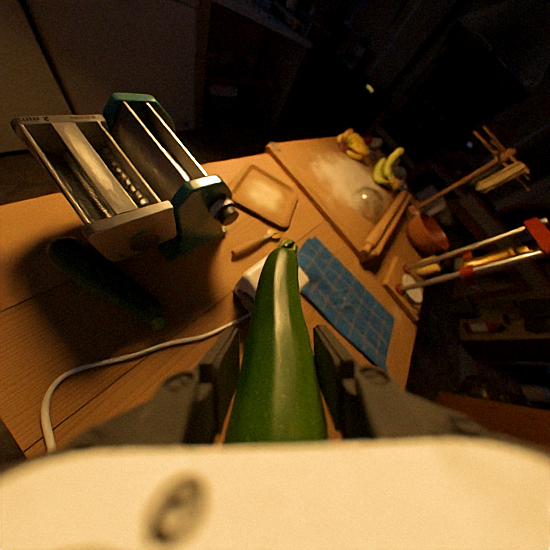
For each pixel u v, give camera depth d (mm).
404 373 465
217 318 316
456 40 1478
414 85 1932
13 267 223
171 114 1331
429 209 1098
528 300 1904
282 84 1968
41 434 180
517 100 1415
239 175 481
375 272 604
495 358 1976
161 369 251
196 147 1545
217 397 62
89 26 762
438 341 1970
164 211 206
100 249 184
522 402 1414
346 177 778
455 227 3102
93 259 232
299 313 113
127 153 231
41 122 181
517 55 1365
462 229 3051
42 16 658
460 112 1985
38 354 203
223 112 1806
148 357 251
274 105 2157
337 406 63
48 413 186
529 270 1898
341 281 503
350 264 559
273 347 89
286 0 1450
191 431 51
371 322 488
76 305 238
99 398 212
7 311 205
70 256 218
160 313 257
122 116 220
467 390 1662
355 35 2077
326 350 74
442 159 2126
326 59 1982
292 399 72
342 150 892
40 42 755
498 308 2180
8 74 678
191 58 1129
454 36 1453
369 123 2525
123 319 255
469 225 2055
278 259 144
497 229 1913
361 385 51
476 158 2152
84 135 215
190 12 949
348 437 61
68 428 190
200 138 1615
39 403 188
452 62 1837
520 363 1837
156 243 239
